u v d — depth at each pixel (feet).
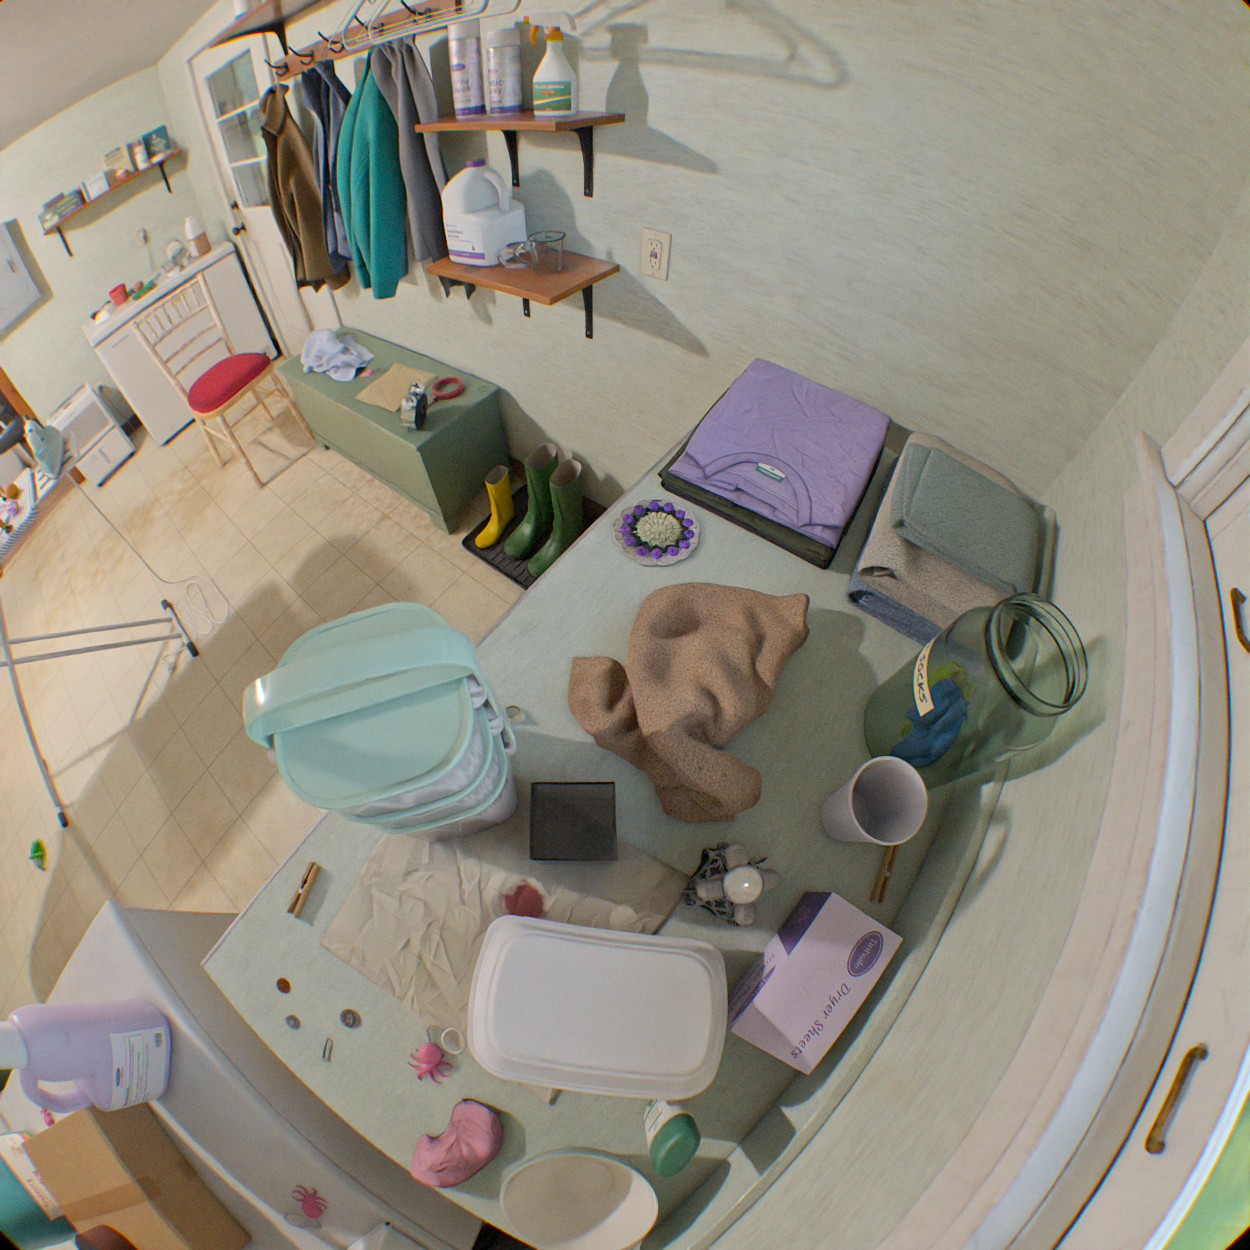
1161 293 1.254
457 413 4.947
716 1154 1.120
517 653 2.049
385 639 0.974
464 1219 1.073
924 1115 0.726
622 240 3.085
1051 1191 0.275
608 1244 0.806
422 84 2.265
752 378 2.624
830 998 1.234
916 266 2.121
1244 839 0.500
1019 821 1.302
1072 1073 0.412
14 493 2.593
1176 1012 0.406
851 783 1.475
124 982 1.174
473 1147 1.087
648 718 1.688
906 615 2.079
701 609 2.155
